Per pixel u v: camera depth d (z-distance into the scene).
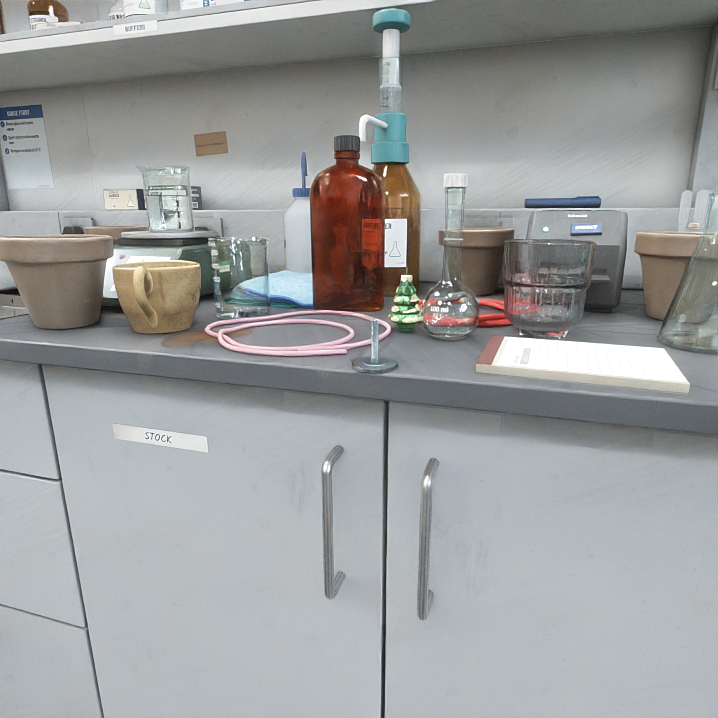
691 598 0.429
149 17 0.864
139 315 0.538
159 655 0.649
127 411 0.561
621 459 0.417
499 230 0.756
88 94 1.198
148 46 0.927
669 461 0.406
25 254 0.528
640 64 0.871
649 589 0.438
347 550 0.521
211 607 0.600
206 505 0.562
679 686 0.452
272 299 0.711
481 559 0.478
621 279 0.641
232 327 0.585
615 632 0.457
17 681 0.760
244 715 0.631
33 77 1.136
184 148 1.161
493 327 0.582
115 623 0.659
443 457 0.463
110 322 0.614
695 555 0.419
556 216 0.679
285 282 0.728
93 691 0.710
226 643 0.608
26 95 1.249
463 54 0.947
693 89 0.859
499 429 0.441
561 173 0.949
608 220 0.654
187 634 0.624
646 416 0.365
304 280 0.738
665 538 0.423
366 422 0.477
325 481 0.461
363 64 1.002
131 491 0.590
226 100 1.103
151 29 0.868
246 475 0.535
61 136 1.249
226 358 0.461
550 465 0.436
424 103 0.988
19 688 0.763
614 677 0.469
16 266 0.543
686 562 0.423
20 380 0.598
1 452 0.640
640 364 0.409
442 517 0.479
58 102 1.227
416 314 0.552
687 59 0.851
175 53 0.968
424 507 0.438
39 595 0.691
